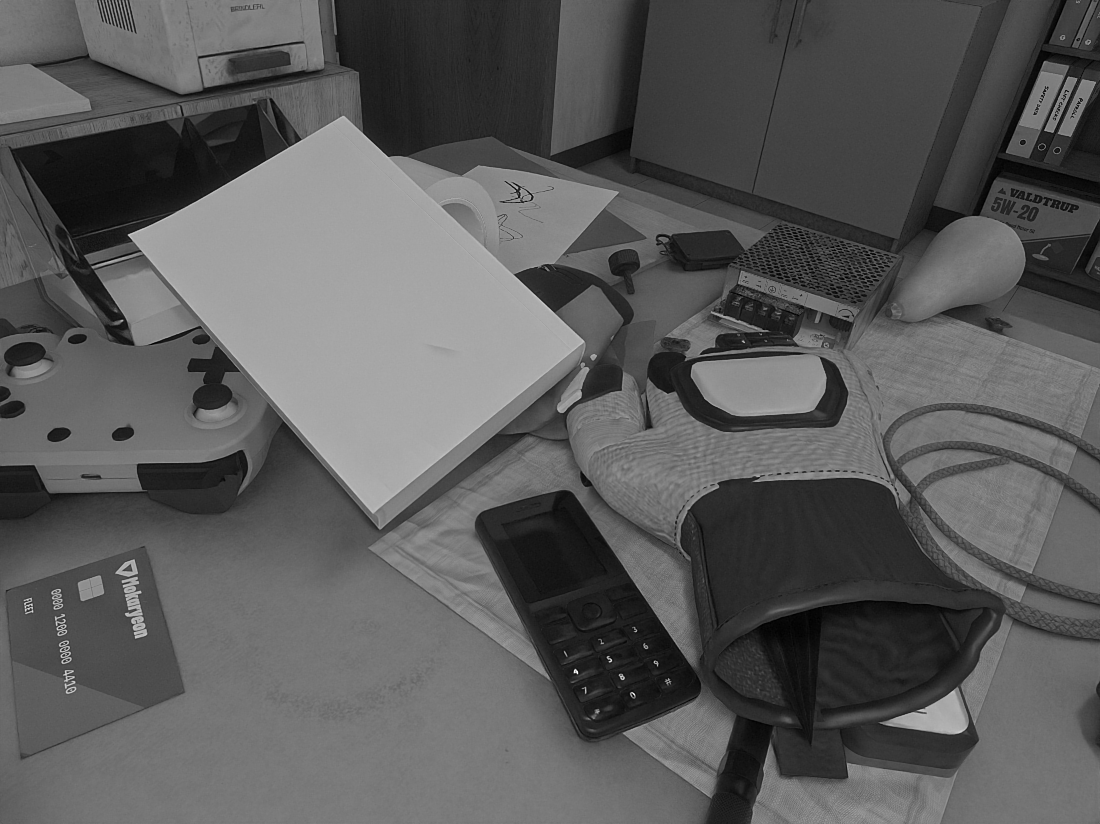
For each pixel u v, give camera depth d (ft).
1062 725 1.023
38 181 1.570
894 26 8.454
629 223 2.236
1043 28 7.979
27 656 0.995
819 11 8.849
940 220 10.314
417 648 1.049
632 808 0.895
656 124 10.747
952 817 0.913
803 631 0.915
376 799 0.883
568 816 0.883
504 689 1.008
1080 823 0.918
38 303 1.688
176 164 1.761
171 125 1.717
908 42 8.438
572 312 1.282
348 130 1.369
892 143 8.982
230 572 1.131
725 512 0.954
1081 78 8.002
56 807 0.852
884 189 9.259
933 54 8.342
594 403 1.185
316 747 0.927
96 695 0.958
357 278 1.243
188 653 1.018
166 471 1.135
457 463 1.200
